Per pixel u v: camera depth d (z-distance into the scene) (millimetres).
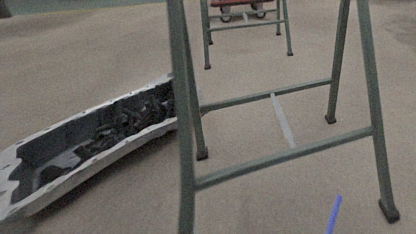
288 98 1148
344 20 787
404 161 825
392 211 679
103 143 906
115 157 818
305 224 667
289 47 1539
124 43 1809
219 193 746
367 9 670
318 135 936
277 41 1753
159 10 2591
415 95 1145
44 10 2718
